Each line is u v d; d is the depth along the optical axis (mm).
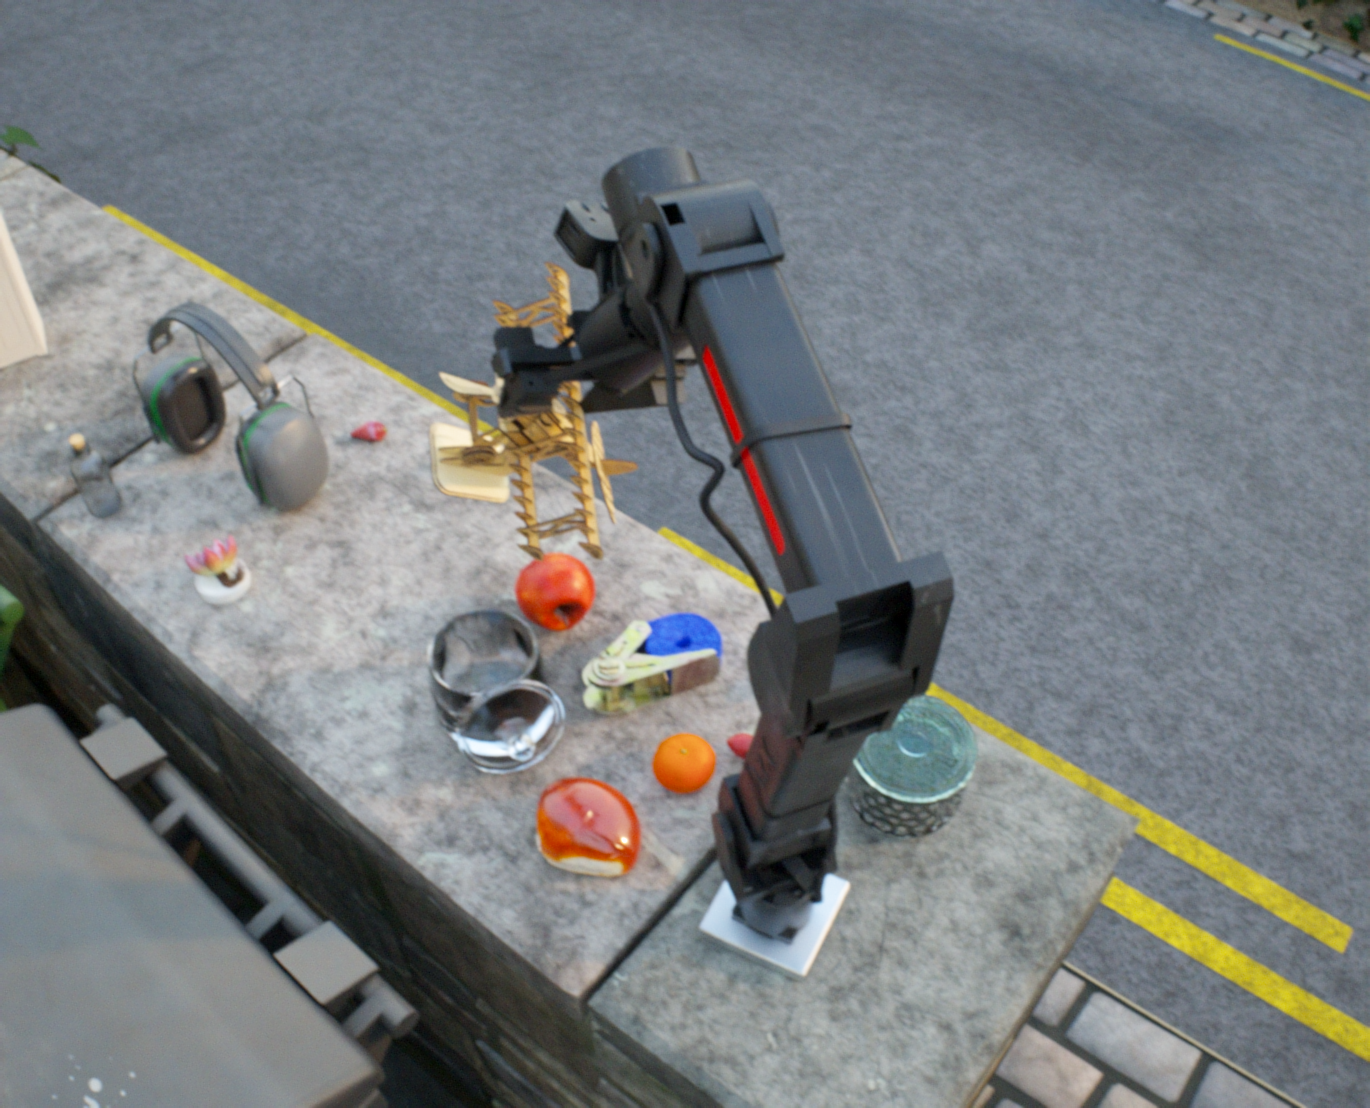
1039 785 1055
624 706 1098
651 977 938
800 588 612
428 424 1366
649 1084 1045
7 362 1444
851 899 982
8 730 985
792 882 897
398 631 1167
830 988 930
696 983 935
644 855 1009
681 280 657
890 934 961
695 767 1030
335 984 877
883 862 1003
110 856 908
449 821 1030
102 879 884
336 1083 802
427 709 1108
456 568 1219
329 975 883
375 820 1033
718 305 649
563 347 808
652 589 1203
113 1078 774
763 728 749
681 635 1130
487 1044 1433
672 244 656
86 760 993
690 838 1020
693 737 1048
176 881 913
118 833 934
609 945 960
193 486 1301
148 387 1262
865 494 616
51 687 2239
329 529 1256
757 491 642
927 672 650
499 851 1012
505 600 1191
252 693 1117
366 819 1036
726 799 877
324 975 881
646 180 743
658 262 677
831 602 586
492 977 1161
